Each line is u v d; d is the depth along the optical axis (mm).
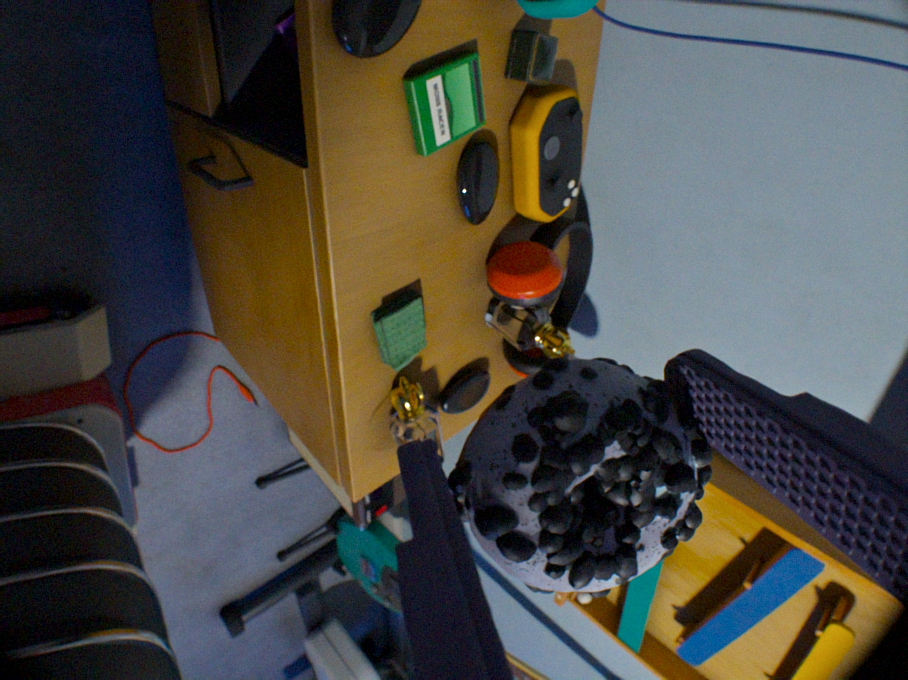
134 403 935
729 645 711
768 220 526
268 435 1203
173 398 991
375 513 1032
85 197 750
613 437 134
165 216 850
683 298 635
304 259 470
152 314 898
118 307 850
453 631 85
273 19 550
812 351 528
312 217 437
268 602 1353
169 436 1016
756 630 664
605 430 135
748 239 549
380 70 395
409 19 372
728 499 589
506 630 1296
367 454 575
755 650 673
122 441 716
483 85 477
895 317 452
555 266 546
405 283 509
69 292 767
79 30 657
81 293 767
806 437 107
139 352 907
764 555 626
